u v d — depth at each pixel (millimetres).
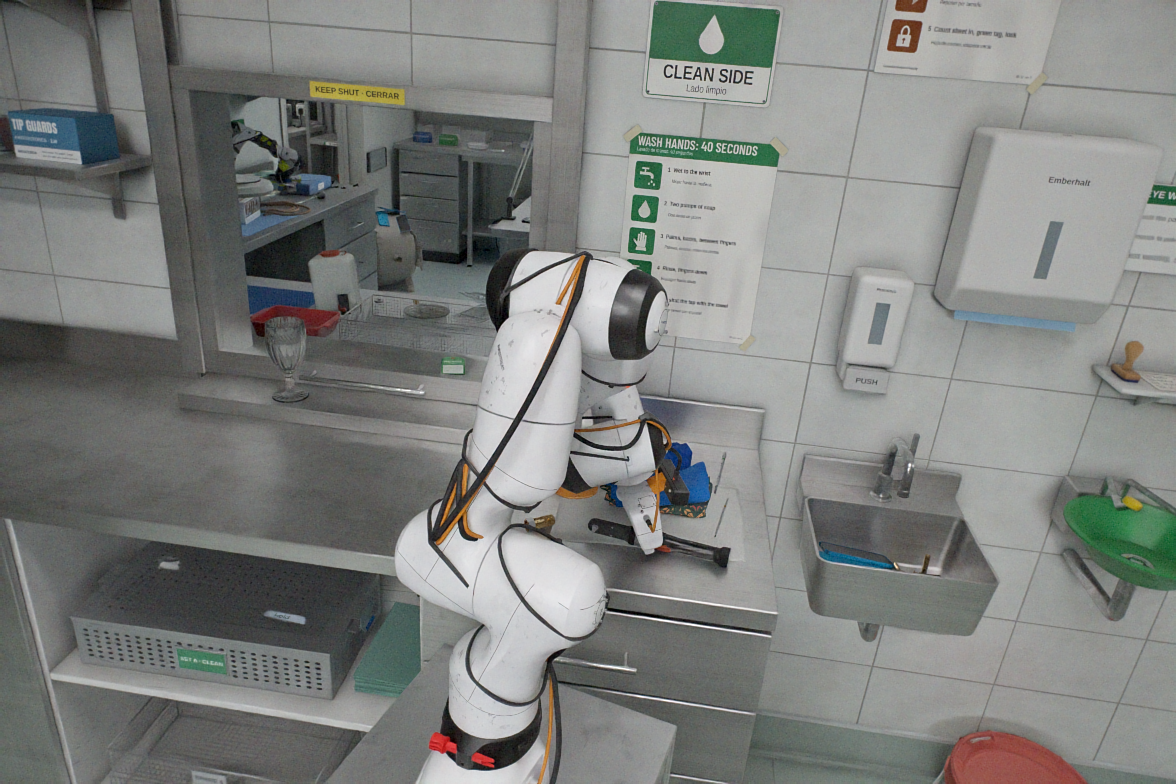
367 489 1580
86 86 1755
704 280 1735
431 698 1184
